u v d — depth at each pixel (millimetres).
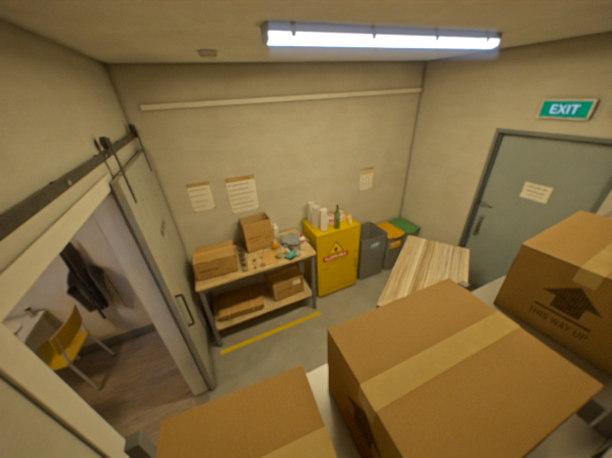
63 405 601
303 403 477
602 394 636
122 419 2094
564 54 1796
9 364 497
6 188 618
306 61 2255
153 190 1915
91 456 662
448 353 490
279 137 2485
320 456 406
